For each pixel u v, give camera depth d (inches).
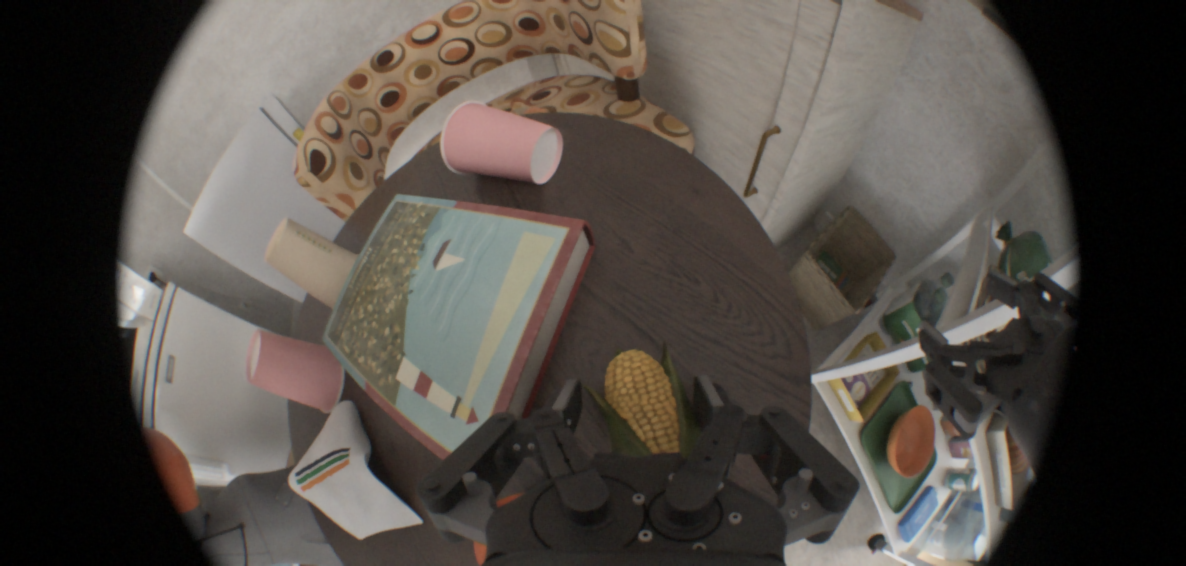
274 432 13.90
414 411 6.42
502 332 7.00
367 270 9.19
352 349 7.72
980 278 5.16
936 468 9.89
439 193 12.50
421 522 6.05
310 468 5.07
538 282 7.43
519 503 2.43
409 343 7.37
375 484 5.65
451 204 9.55
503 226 8.51
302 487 4.56
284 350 6.47
